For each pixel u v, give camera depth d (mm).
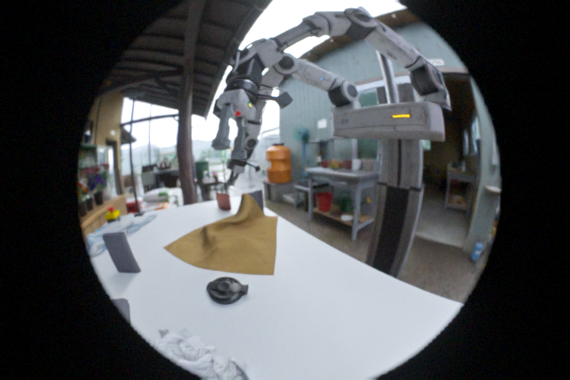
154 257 285
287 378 76
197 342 105
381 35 213
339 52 2025
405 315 135
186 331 116
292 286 256
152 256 287
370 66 1669
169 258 299
